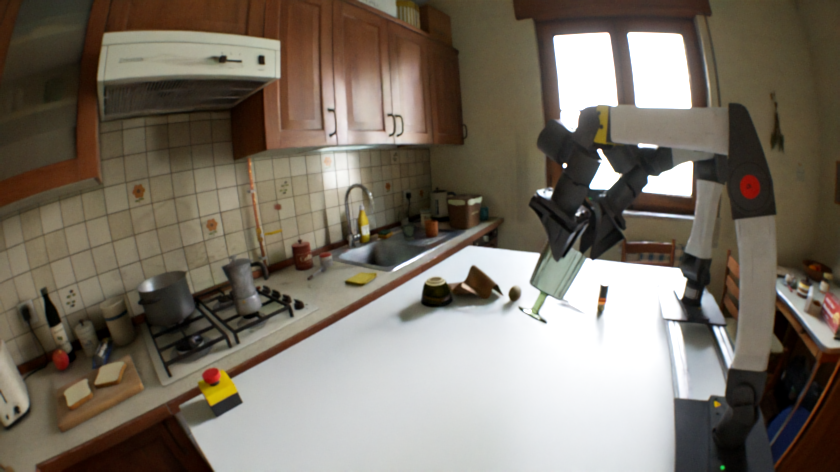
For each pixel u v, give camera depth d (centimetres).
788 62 75.1
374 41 135.1
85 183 49.8
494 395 52.1
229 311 94.1
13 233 31.2
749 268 22.6
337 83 120.4
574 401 47.0
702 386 40.0
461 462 38.0
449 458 38.9
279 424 44.9
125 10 40.7
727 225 136.2
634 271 99.8
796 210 99.0
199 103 88.2
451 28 206.5
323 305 100.9
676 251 151.8
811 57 57.0
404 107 162.0
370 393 54.7
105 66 37.0
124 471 33.3
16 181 23.5
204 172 103.0
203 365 62.7
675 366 45.4
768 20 73.6
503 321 78.5
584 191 46.7
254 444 39.3
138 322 79.3
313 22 103.2
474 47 202.1
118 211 72.6
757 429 21.8
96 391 39.2
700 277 57.8
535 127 196.2
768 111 99.1
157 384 52.2
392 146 199.3
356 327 80.1
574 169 45.4
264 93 92.4
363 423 46.8
